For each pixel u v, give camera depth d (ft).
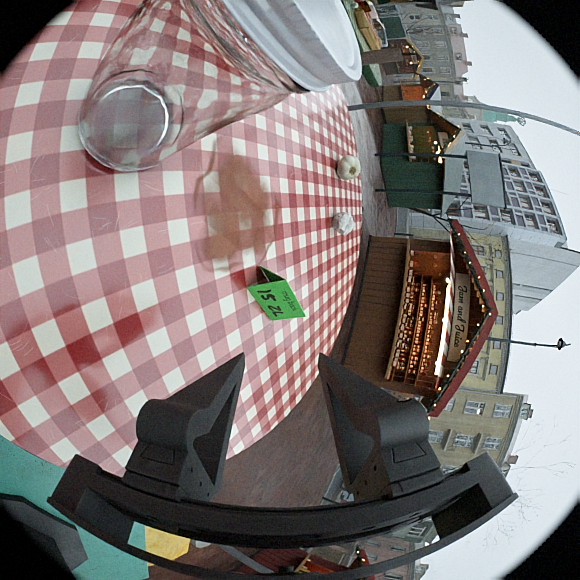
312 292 1.107
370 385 0.298
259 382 0.818
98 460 0.293
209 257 0.561
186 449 0.177
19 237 0.178
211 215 0.544
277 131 0.709
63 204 0.242
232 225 0.612
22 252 0.188
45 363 0.231
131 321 0.398
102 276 0.335
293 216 0.877
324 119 1.016
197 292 0.544
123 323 0.382
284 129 0.741
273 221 0.773
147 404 0.200
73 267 0.281
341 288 1.482
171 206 0.444
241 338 0.707
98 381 0.329
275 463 8.510
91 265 0.312
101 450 0.306
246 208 0.648
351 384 0.306
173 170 0.426
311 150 0.935
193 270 0.525
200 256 0.538
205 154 0.488
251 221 0.678
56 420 0.230
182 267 0.497
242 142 0.583
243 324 0.709
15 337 0.179
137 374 0.411
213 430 0.298
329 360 0.390
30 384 0.196
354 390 0.289
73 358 0.285
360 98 13.452
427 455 0.166
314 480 15.371
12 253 0.170
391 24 14.884
